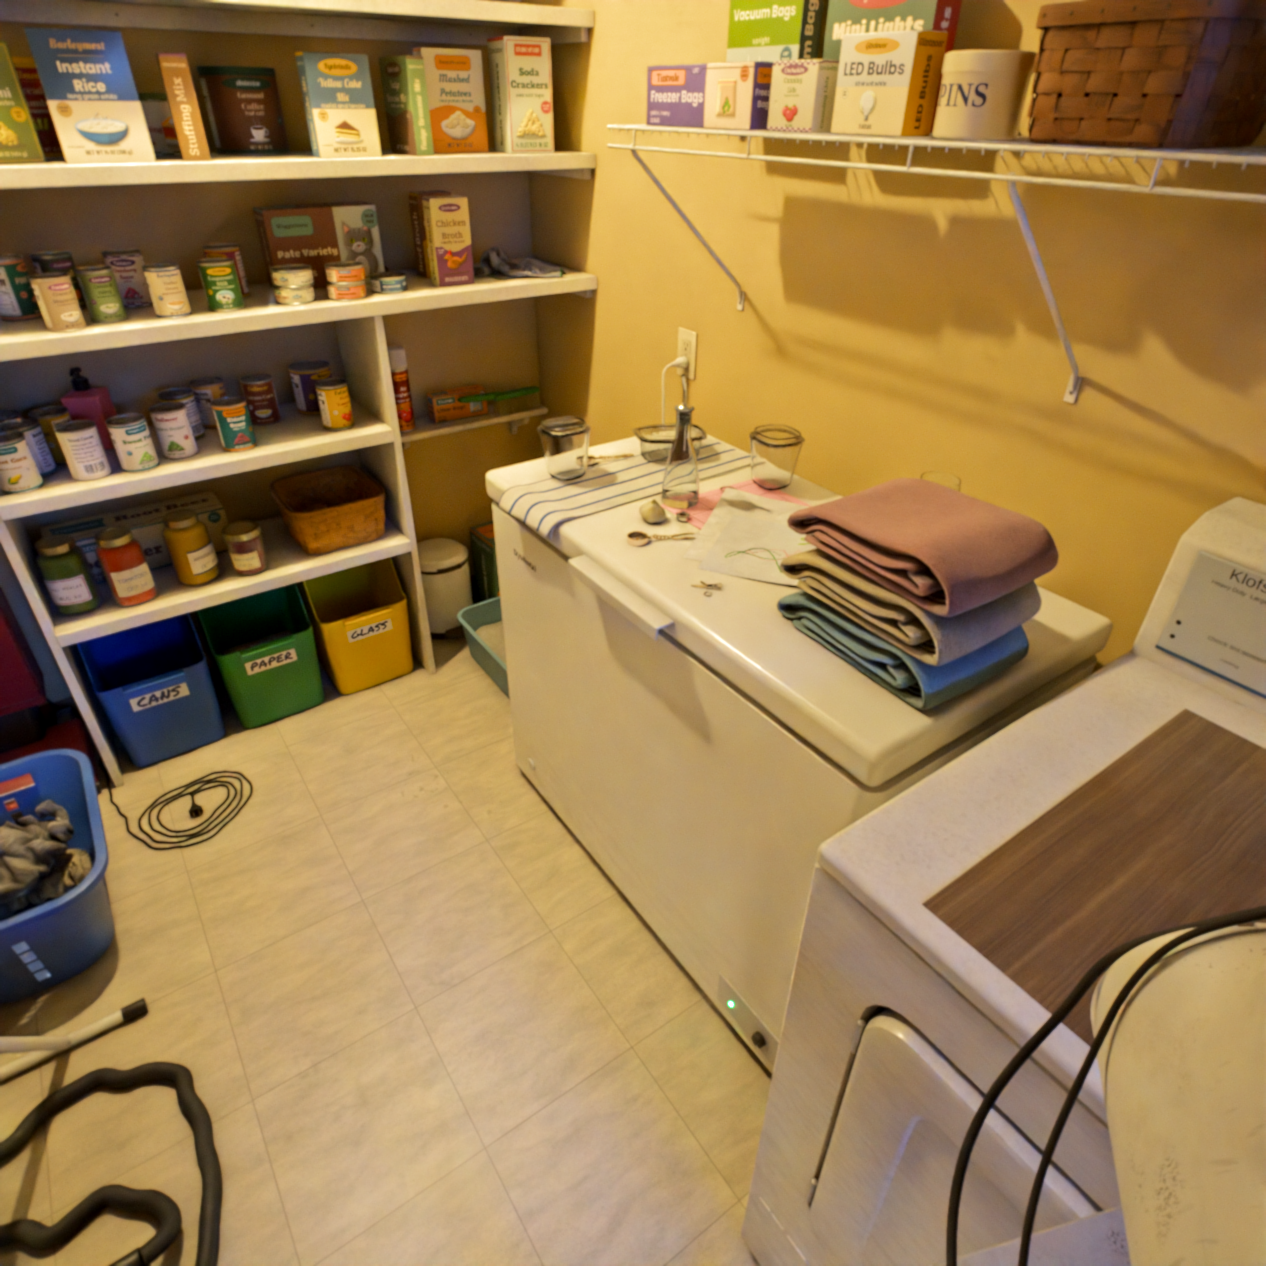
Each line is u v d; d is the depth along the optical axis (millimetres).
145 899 1775
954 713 1025
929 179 1324
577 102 2026
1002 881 717
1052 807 794
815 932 807
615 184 2001
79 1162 1336
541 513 1488
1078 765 846
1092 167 1123
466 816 1991
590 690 1572
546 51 1886
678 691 1293
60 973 1587
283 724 2276
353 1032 1527
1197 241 1049
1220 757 858
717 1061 1489
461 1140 1371
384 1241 1249
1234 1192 313
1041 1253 503
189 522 1927
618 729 1521
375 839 1926
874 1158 819
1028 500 1353
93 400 1845
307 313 1808
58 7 1607
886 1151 796
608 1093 1439
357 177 2066
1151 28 804
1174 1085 358
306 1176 1323
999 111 988
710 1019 1557
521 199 2335
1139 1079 377
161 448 1857
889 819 779
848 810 1030
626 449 1779
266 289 1980
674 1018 1558
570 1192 1307
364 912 1753
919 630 989
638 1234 1260
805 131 1198
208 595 1966
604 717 1556
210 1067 1469
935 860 738
